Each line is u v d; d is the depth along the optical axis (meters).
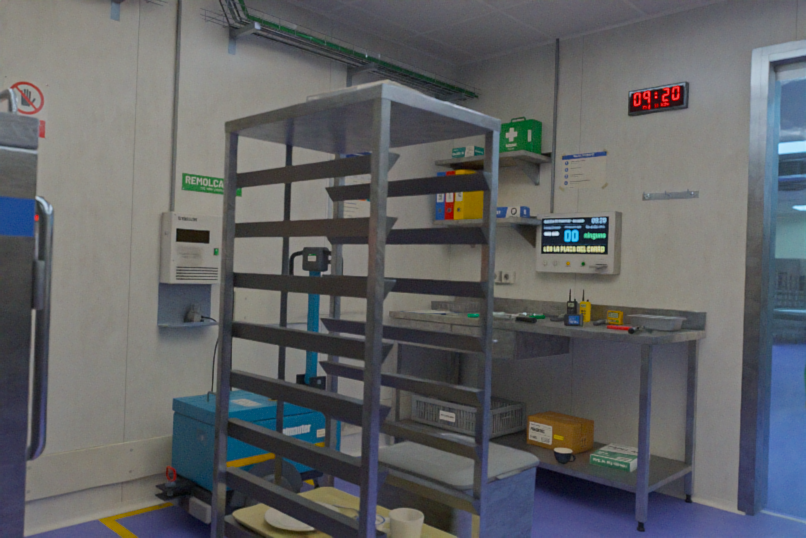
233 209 1.655
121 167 3.024
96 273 2.955
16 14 2.704
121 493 3.057
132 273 3.071
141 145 3.089
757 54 3.321
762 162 3.287
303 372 3.796
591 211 3.945
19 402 1.083
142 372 3.116
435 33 4.128
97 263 2.957
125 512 3.038
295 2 3.696
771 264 3.389
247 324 1.611
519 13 3.763
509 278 4.284
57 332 2.843
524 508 1.910
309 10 3.769
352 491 3.429
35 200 1.094
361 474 1.274
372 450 1.265
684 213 3.560
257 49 3.528
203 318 3.330
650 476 3.205
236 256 3.464
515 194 4.329
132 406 3.085
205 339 3.347
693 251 3.522
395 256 4.312
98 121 2.946
